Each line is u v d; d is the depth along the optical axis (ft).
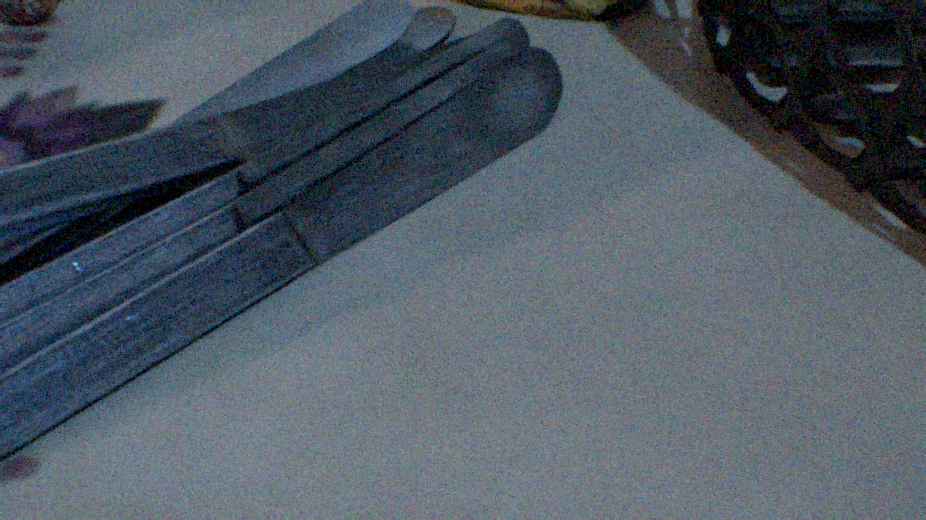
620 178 1.217
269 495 0.974
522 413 1.019
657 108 1.292
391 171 1.200
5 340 1.051
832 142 1.238
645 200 1.193
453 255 1.154
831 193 1.185
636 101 1.302
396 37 1.344
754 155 1.230
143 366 1.062
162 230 1.138
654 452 0.982
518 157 1.248
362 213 1.179
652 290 1.108
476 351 1.069
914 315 1.070
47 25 1.468
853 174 1.154
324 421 1.024
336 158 1.198
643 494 0.952
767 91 1.302
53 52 1.427
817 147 1.185
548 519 0.940
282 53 1.326
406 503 0.960
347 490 0.973
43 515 0.973
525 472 0.975
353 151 1.206
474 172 1.234
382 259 1.156
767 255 1.131
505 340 1.076
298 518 0.956
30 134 1.321
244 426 1.025
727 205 1.181
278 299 1.126
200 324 1.087
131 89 1.368
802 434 0.986
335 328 1.097
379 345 1.080
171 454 1.009
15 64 1.415
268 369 1.068
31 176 1.128
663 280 1.116
